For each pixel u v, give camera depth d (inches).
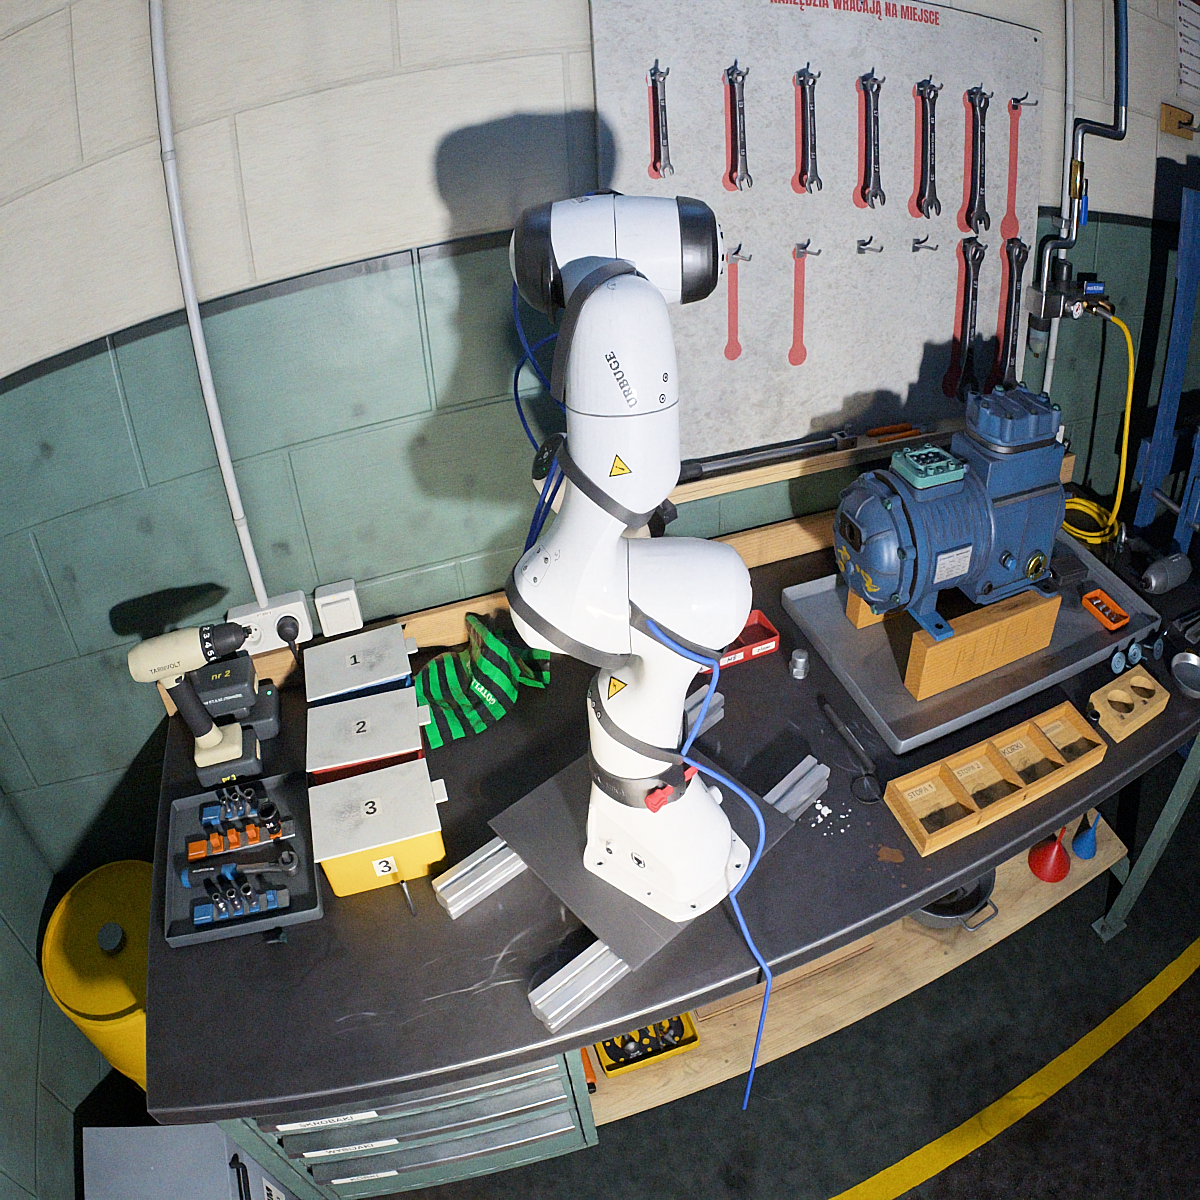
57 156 32.78
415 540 53.13
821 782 43.67
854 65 45.46
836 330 55.07
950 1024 63.87
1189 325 54.83
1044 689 49.14
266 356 43.88
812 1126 58.06
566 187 45.16
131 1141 40.50
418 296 45.52
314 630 53.65
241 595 50.47
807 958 37.43
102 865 56.49
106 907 50.89
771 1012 59.93
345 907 39.62
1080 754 43.81
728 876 38.04
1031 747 44.86
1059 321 62.46
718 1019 59.89
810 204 49.72
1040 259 58.58
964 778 43.66
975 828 40.93
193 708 43.65
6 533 41.66
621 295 27.64
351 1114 33.84
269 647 51.60
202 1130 42.61
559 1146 45.08
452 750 48.81
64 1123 40.64
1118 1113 51.80
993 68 47.98
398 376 47.47
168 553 47.15
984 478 46.37
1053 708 46.04
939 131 49.55
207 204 38.21
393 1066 32.38
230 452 45.78
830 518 62.58
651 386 28.61
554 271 29.45
